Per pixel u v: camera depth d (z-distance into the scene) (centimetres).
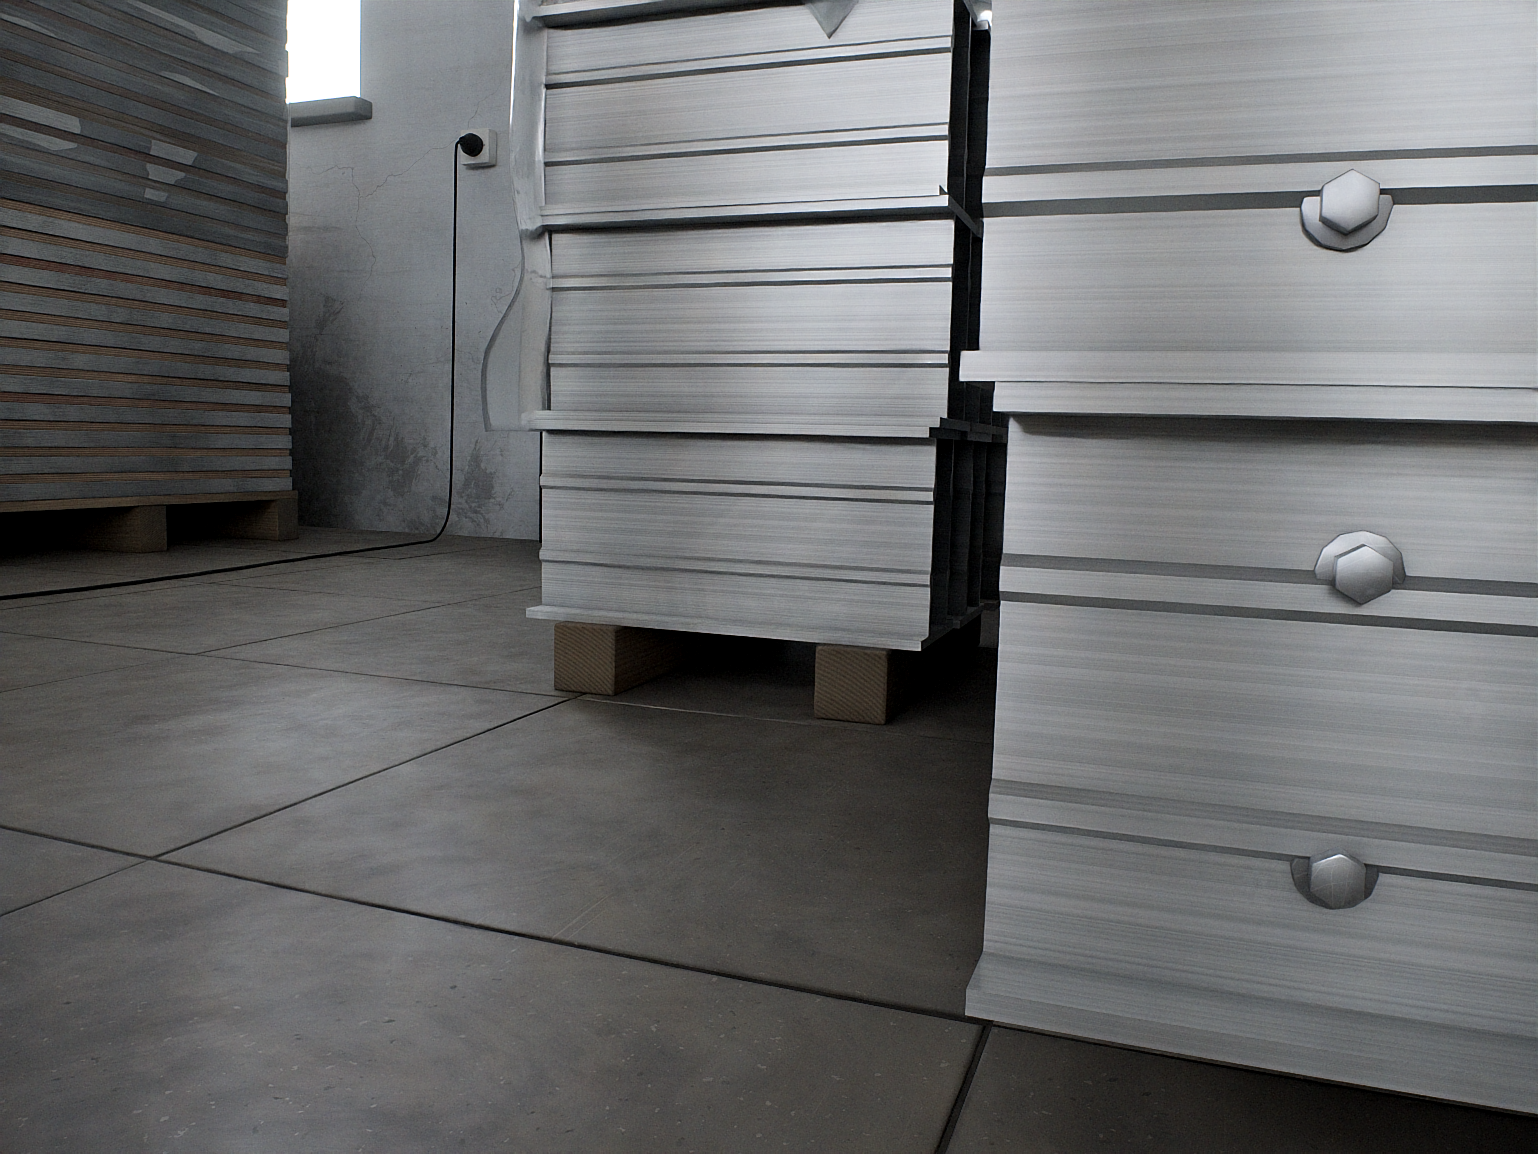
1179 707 37.3
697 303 113.9
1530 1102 31.9
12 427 211.7
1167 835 37.3
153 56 234.9
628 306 116.5
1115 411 34.2
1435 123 33.2
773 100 109.2
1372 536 34.6
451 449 289.6
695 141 111.8
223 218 255.0
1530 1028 34.5
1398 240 33.8
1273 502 35.8
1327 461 35.1
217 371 256.5
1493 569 33.8
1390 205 33.5
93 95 222.5
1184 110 35.5
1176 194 35.4
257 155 263.8
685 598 117.1
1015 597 38.6
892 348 107.7
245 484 266.6
